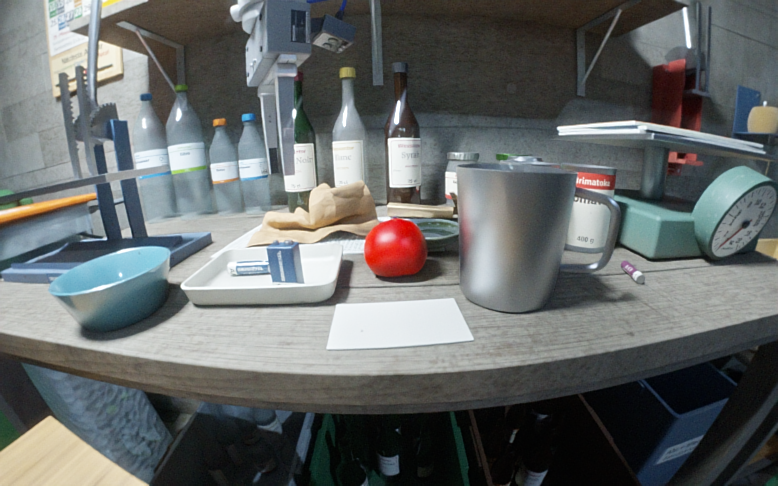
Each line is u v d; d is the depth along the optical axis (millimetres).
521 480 621
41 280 272
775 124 532
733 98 613
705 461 327
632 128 296
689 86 561
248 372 168
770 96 598
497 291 218
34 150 645
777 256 634
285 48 224
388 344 191
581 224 334
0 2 470
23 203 598
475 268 227
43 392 615
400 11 572
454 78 639
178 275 308
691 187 716
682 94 539
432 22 593
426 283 282
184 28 499
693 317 184
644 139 273
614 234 196
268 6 203
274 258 245
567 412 746
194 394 222
